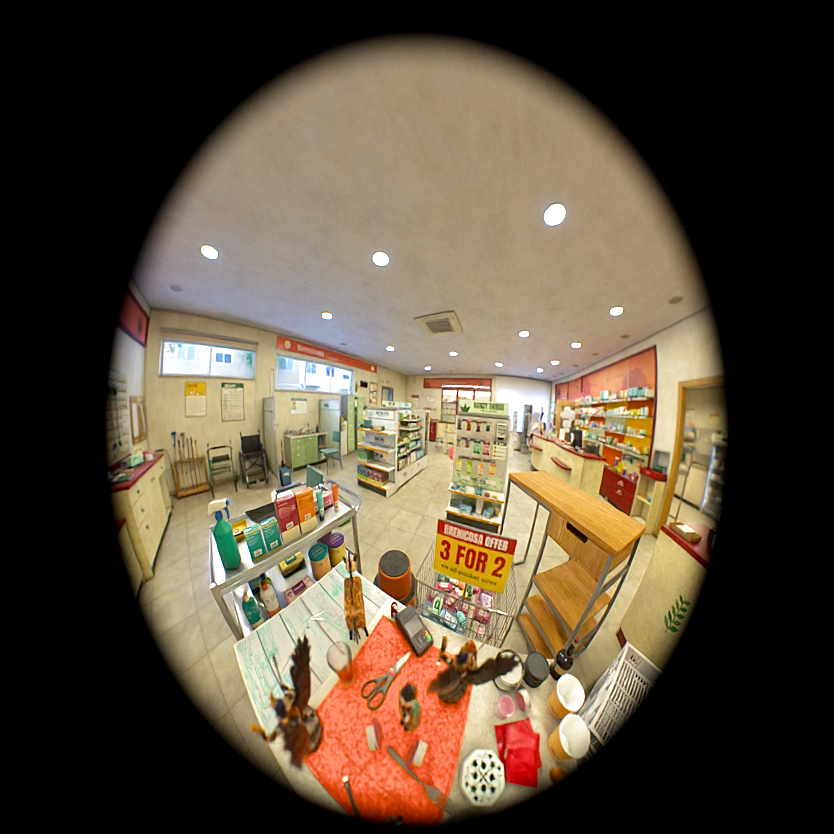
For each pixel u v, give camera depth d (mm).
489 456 2326
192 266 649
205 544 926
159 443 939
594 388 3276
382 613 508
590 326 1905
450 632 446
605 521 549
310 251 1319
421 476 4075
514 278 1648
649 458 1297
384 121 392
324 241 1245
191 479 1514
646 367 1364
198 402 1642
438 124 411
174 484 1179
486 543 496
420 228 1223
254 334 2586
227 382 2182
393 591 1019
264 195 575
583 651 502
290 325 2910
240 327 2257
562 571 830
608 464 2474
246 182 407
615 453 2310
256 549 438
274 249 1114
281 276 1536
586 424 3475
